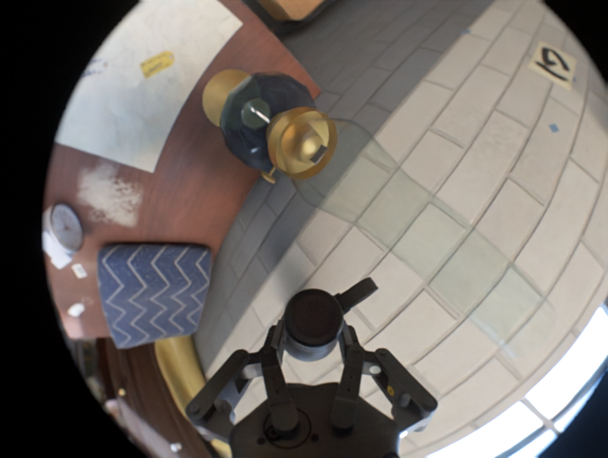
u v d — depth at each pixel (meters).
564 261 0.174
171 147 0.264
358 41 0.451
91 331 0.235
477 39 0.276
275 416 0.057
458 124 0.288
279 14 0.476
